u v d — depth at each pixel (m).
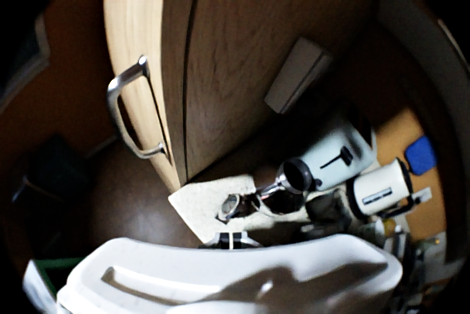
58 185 0.502
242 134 0.299
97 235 0.718
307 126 0.501
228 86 0.133
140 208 0.958
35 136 0.311
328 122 0.260
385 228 0.371
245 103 0.191
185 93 0.103
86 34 0.283
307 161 0.333
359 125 0.256
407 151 0.291
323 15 0.102
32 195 0.270
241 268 0.068
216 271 0.065
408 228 0.346
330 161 0.283
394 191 0.253
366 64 0.292
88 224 0.718
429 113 0.171
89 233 0.690
